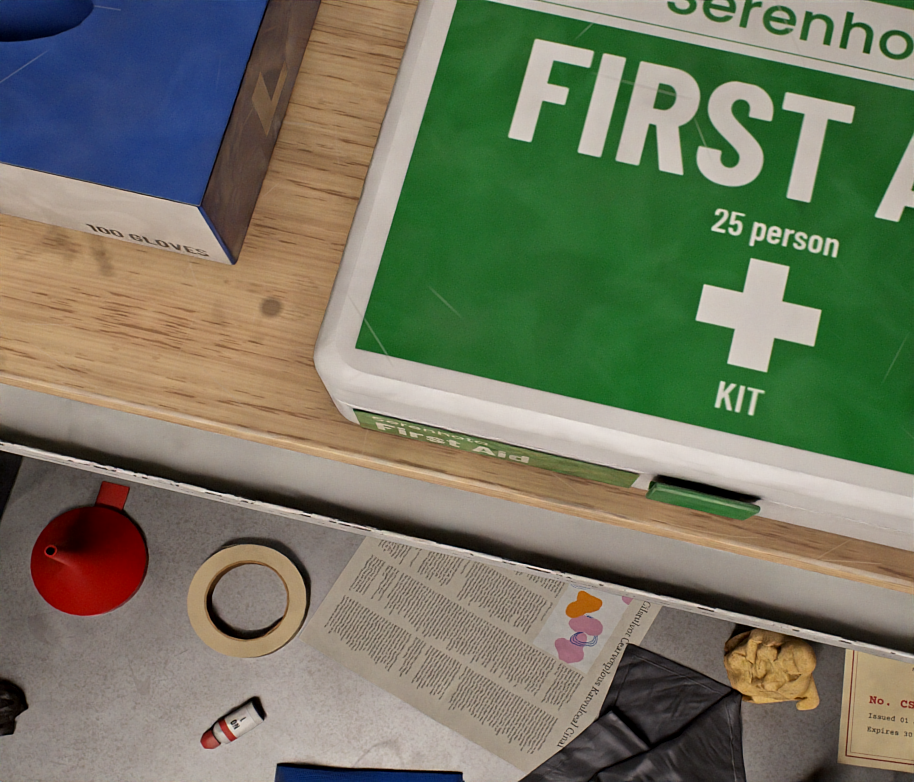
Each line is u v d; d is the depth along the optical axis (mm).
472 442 445
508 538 801
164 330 480
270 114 479
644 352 404
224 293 484
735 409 400
